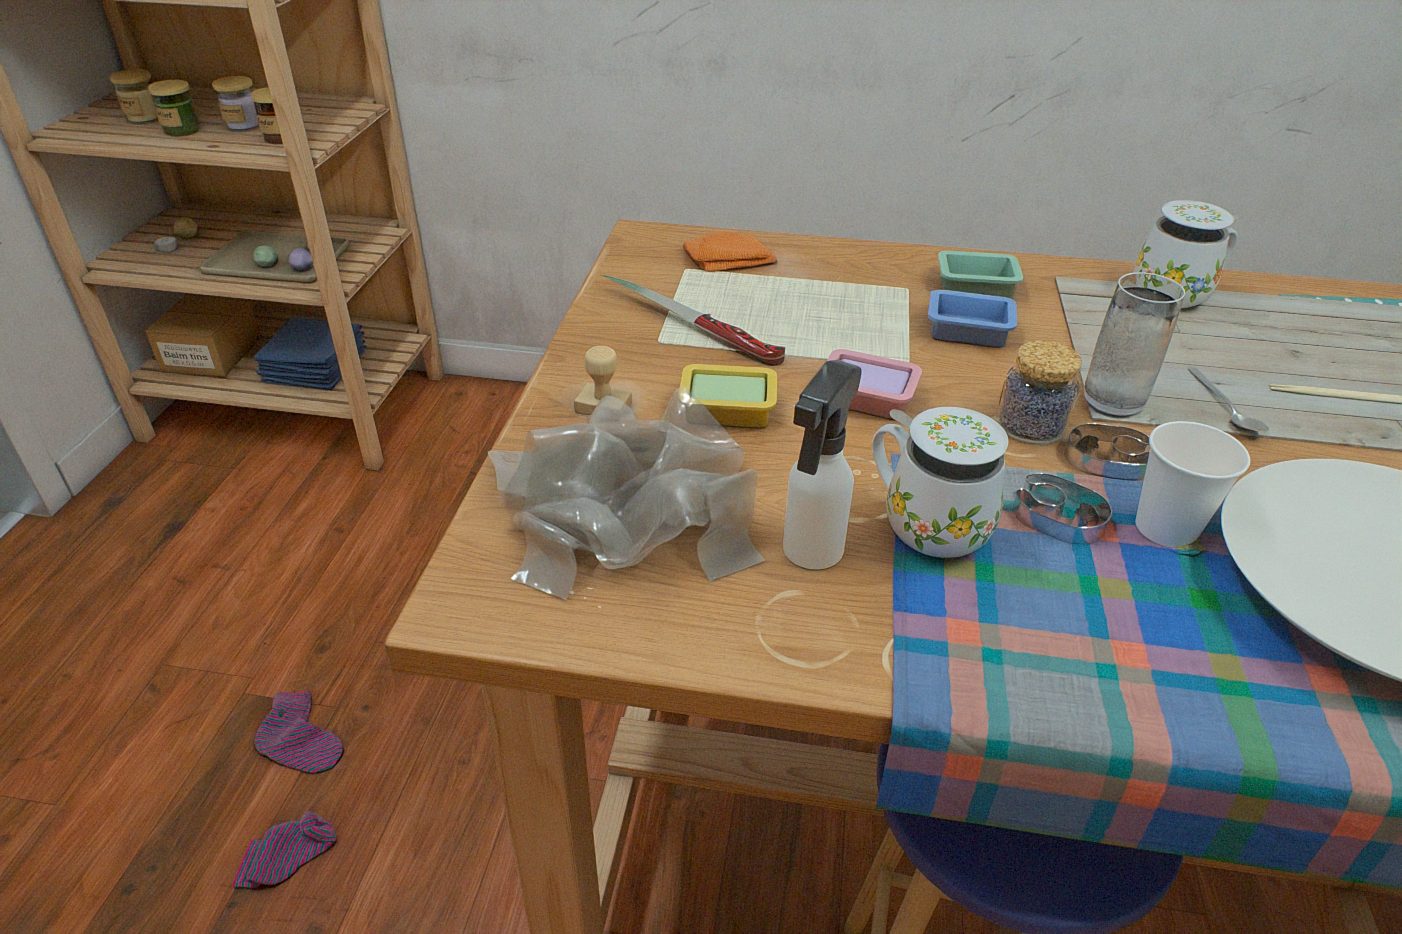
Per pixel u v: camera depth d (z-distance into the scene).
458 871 1.573
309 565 2.119
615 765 1.461
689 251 1.295
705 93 2.136
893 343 1.138
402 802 1.669
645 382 1.071
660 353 1.118
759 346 1.098
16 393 2.095
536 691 0.777
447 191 2.386
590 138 2.243
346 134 2.064
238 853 1.593
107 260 2.252
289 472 2.370
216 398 2.333
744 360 1.109
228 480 2.343
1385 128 1.953
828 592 0.823
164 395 2.351
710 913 1.523
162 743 1.757
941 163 2.143
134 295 2.423
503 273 2.502
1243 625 0.797
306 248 2.289
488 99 2.226
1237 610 0.810
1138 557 0.859
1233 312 1.203
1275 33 1.883
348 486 2.331
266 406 2.317
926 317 1.191
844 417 0.767
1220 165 2.048
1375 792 0.680
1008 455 0.975
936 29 1.979
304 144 1.894
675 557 0.854
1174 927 1.515
